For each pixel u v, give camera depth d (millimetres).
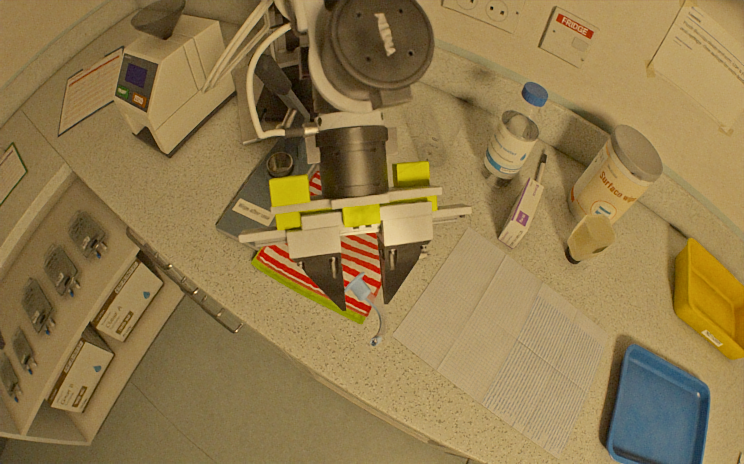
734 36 262
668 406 381
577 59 482
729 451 324
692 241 482
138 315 1133
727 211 461
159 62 438
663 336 444
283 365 1249
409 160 581
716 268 469
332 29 154
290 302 450
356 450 1114
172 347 1235
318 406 1185
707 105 373
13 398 605
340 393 1089
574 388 405
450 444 372
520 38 526
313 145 259
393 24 162
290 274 466
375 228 288
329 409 1182
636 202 584
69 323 759
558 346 436
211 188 532
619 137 420
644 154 410
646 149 417
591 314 462
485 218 534
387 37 163
